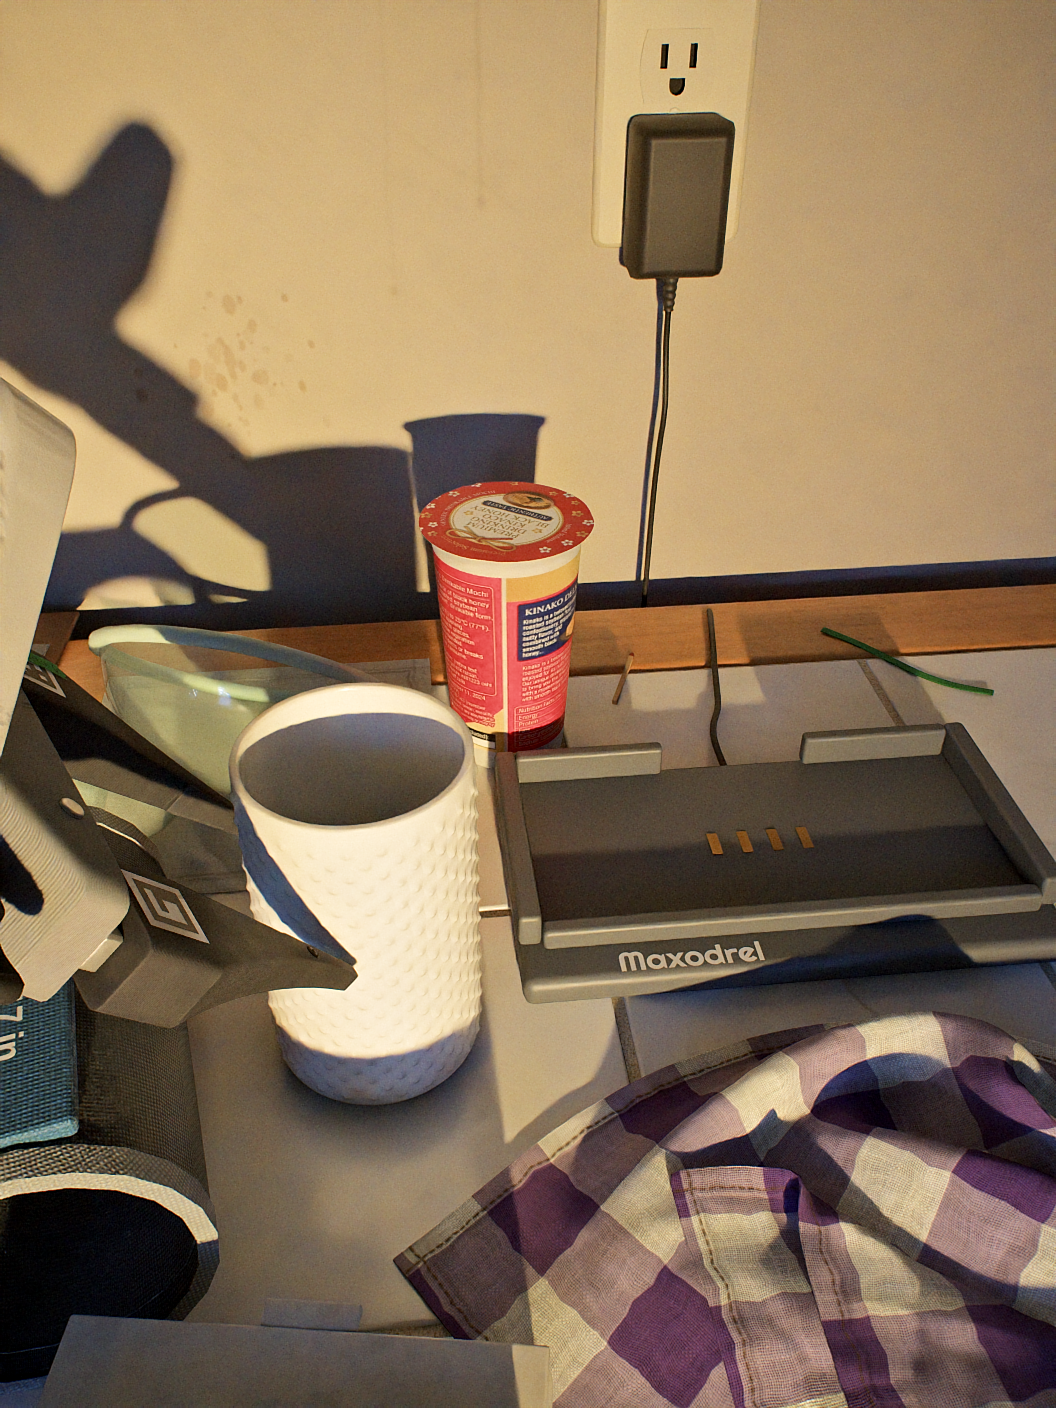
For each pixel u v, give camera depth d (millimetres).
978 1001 432
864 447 657
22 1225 356
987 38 547
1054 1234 337
